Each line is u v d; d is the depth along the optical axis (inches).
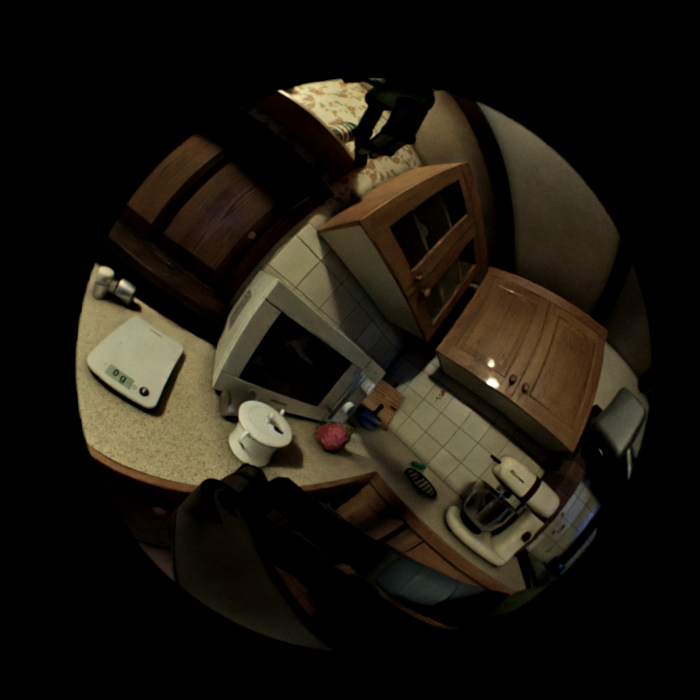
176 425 5.97
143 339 5.79
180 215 8.69
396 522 16.19
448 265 25.88
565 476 12.34
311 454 14.79
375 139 3.03
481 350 29.50
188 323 13.87
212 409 9.70
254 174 12.08
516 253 26.01
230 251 18.23
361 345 40.82
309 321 13.55
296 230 19.86
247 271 18.67
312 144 10.03
